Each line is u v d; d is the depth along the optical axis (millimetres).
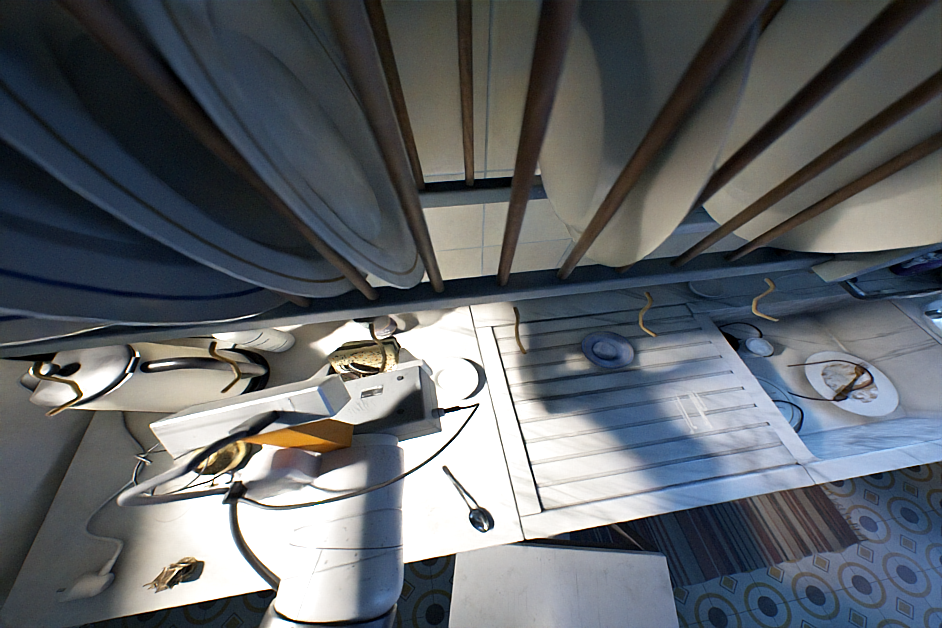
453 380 554
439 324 624
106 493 451
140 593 392
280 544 422
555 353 599
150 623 931
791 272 721
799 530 1088
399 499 195
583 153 122
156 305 98
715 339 624
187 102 59
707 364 592
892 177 125
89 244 93
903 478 1190
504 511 448
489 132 245
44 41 71
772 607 977
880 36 66
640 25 83
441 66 193
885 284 705
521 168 89
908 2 61
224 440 113
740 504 1128
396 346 324
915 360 666
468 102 168
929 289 482
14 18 65
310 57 131
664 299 669
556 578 524
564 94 123
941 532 1095
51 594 390
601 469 487
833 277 205
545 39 57
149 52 52
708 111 77
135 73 53
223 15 89
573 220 162
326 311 169
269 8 106
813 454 533
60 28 80
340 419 230
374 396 245
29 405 467
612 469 487
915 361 666
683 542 1062
